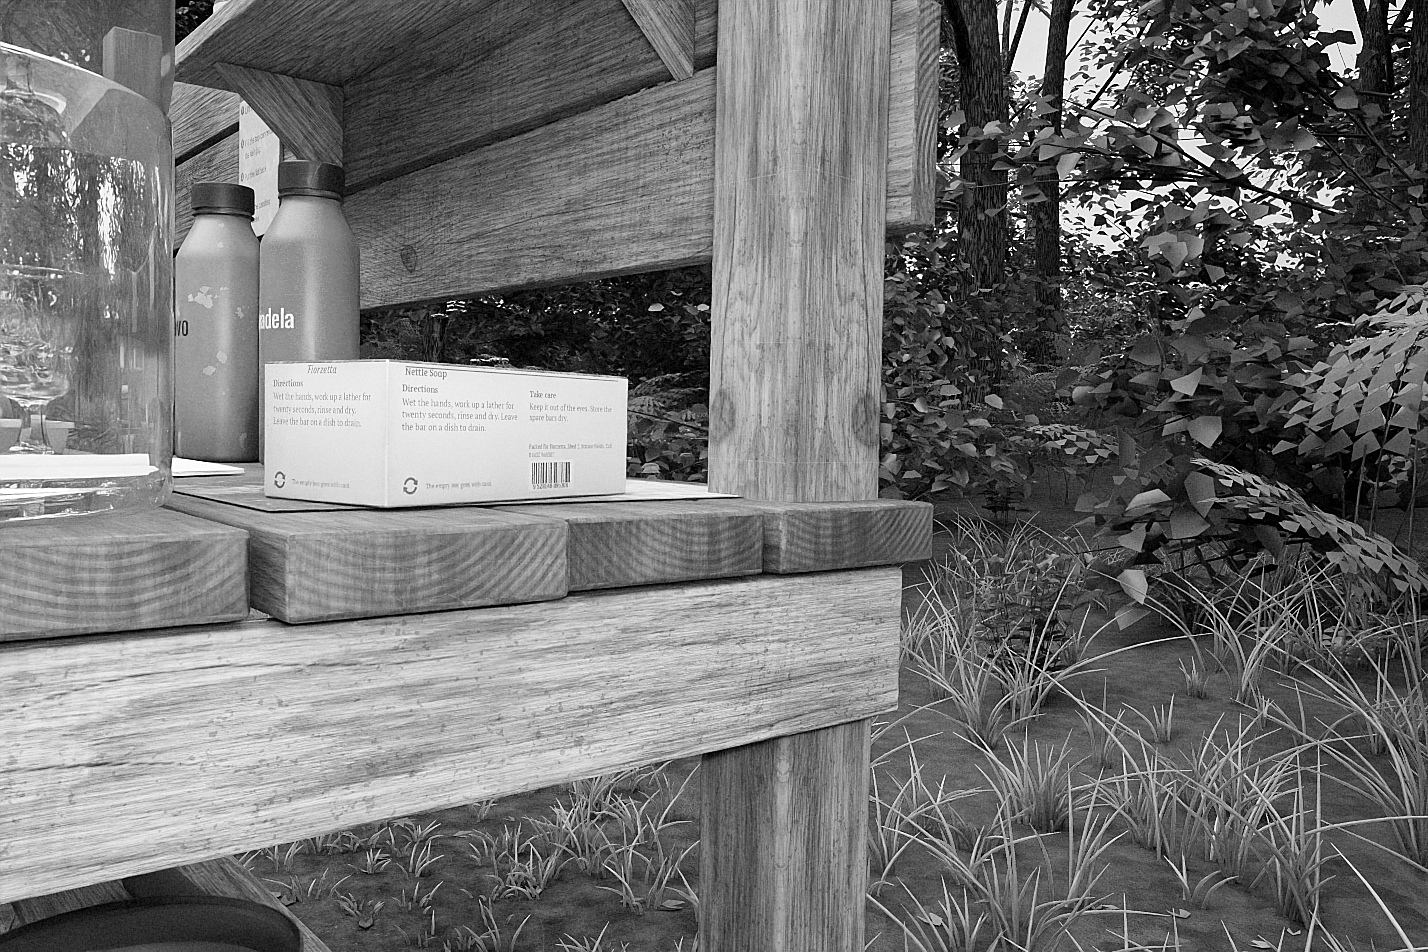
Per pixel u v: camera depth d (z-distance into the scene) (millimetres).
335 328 840
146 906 795
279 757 406
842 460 616
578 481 574
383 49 1087
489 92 974
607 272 846
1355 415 3296
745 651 547
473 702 455
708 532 526
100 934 780
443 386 498
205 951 798
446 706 447
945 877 2133
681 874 1979
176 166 1761
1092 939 1883
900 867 2178
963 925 1842
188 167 1663
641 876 2106
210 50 1100
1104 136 4658
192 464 716
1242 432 4074
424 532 419
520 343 14533
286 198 842
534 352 14717
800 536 557
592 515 487
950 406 13121
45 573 355
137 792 377
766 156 603
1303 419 3249
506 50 951
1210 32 4914
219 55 1115
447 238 1037
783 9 591
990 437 7072
